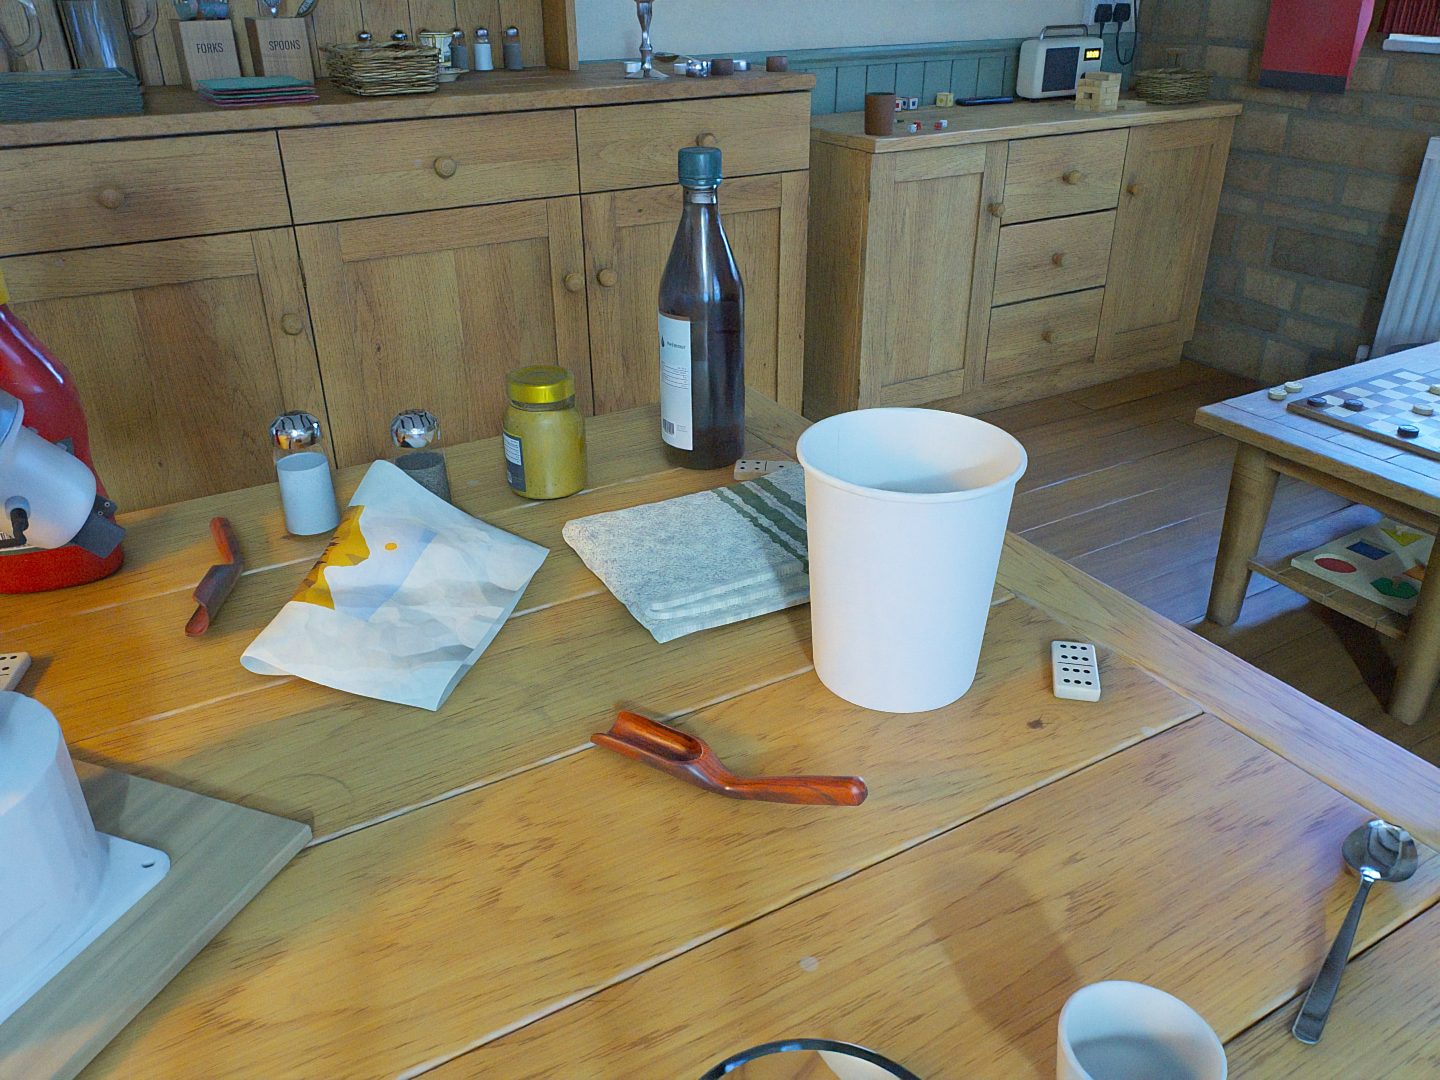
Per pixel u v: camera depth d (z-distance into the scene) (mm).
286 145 1868
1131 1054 379
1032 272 2933
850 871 500
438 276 2094
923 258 2737
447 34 2149
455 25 2343
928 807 536
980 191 2742
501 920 474
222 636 672
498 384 2242
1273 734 584
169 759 570
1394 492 1679
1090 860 504
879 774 557
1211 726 591
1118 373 3312
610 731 585
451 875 497
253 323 1960
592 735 567
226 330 1942
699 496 805
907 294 2756
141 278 1836
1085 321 3112
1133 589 2231
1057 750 573
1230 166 3194
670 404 865
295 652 626
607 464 896
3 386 660
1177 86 2988
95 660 650
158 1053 418
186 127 1771
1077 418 3048
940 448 630
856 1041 421
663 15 2603
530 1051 418
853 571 566
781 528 760
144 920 463
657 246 2300
